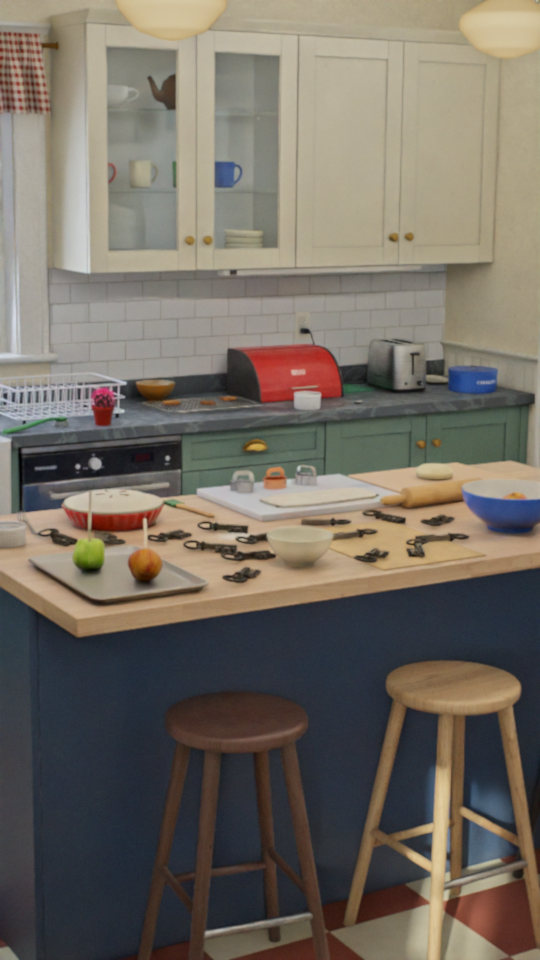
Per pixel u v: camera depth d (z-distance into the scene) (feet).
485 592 13.034
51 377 19.288
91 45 17.678
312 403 18.974
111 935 11.790
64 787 11.365
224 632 11.817
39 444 17.147
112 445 17.677
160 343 19.954
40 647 11.069
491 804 13.490
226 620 11.807
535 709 13.551
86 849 11.549
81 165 18.074
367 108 19.671
